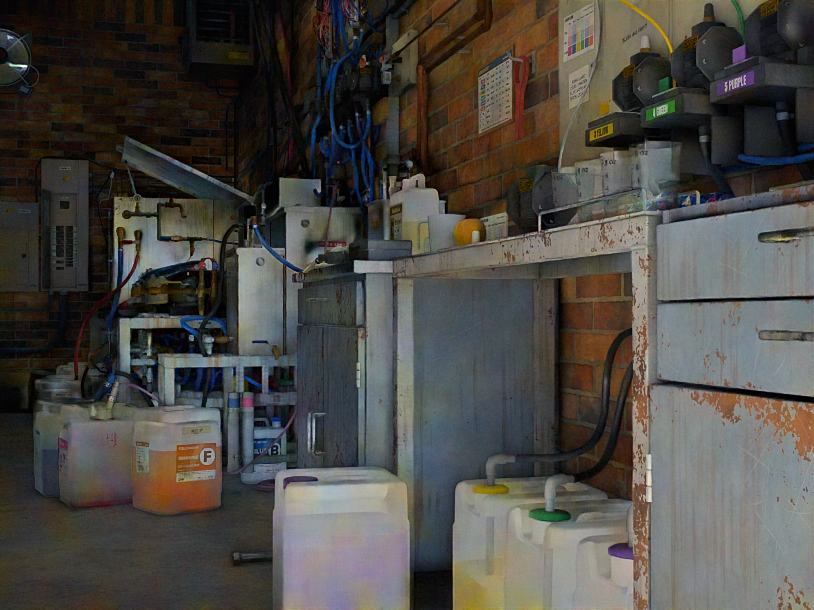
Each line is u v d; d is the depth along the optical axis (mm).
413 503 2669
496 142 3232
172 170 6623
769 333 1067
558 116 2799
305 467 3291
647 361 1384
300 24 6332
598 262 2319
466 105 3494
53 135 8677
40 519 3839
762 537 1143
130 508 4055
